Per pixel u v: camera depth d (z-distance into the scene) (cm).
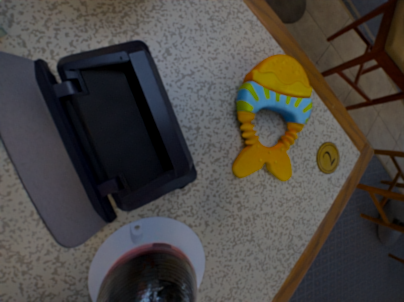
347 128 21.4
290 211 18.7
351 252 131.5
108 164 11.6
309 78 19.4
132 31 13.7
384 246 145.9
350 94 129.6
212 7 15.8
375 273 142.5
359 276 135.5
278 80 15.2
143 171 12.7
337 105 20.8
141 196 12.1
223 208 16.2
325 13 121.7
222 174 16.2
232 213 16.5
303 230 19.3
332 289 125.5
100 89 11.7
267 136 17.7
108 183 11.6
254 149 15.9
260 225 17.5
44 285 11.9
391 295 152.0
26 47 11.5
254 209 17.3
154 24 14.2
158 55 14.3
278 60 15.1
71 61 10.8
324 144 20.0
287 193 18.6
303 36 114.8
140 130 12.9
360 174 22.3
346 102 128.1
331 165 20.4
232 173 16.5
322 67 120.3
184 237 14.2
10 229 11.3
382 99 100.9
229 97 16.4
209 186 15.8
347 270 130.5
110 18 13.2
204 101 15.6
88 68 11.2
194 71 15.3
